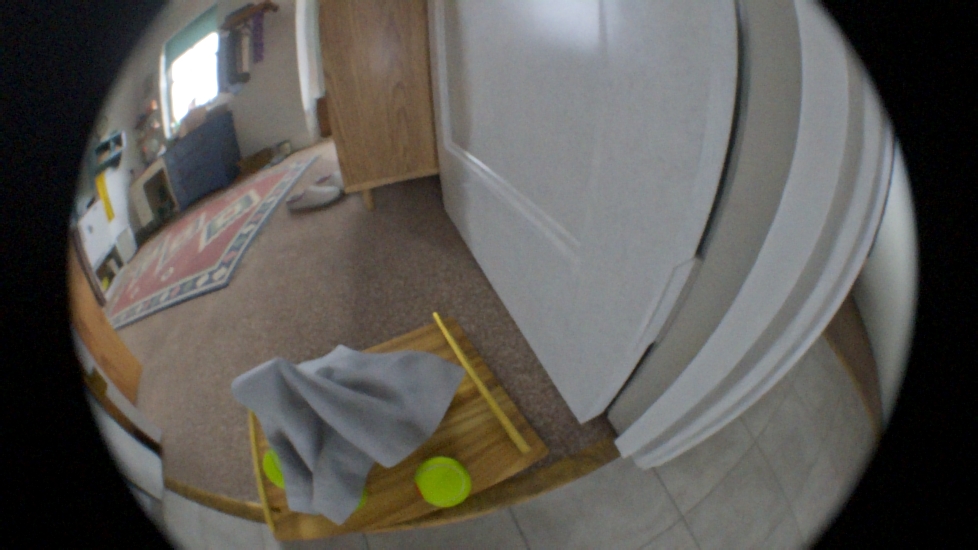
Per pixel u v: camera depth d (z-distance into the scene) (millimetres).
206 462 206
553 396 393
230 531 119
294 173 1452
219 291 585
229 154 1688
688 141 119
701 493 220
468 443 332
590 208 230
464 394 394
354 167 738
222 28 791
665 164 141
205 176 1535
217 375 368
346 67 546
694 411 192
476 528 239
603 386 273
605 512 240
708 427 177
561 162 267
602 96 168
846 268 55
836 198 54
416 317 526
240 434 285
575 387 337
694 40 80
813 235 72
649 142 146
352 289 590
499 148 394
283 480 211
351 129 666
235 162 1822
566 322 323
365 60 554
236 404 330
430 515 249
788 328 101
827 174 53
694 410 192
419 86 660
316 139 2386
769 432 247
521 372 430
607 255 223
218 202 1351
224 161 1611
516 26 237
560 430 349
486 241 534
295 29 1419
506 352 462
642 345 229
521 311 458
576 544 209
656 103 128
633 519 222
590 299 264
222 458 231
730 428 287
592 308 264
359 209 911
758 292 119
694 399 181
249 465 245
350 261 673
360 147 709
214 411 300
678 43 91
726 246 149
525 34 231
